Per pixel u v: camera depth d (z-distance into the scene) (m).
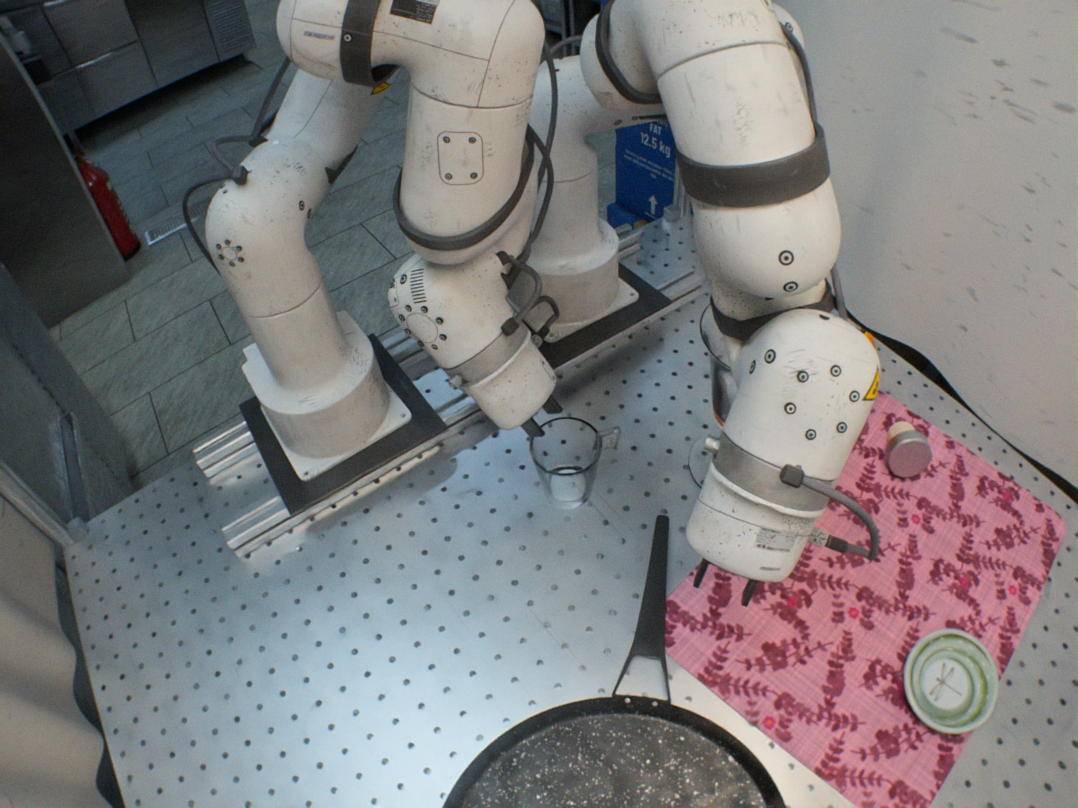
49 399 1.084
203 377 1.806
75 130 3.604
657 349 0.754
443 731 0.494
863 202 0.681
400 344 0.745
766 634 0.525
